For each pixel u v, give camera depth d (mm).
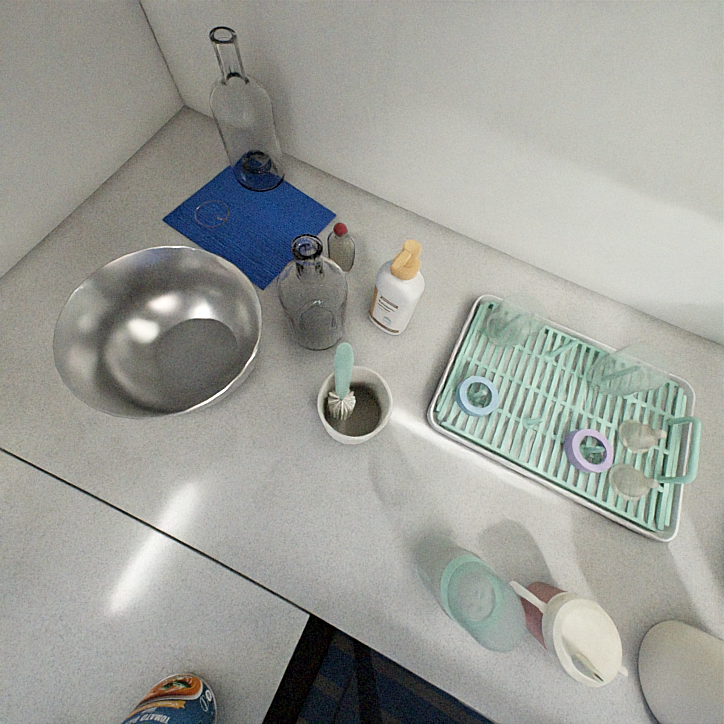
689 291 553
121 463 471
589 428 526
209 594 432
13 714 384
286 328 556
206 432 493
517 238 604
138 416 390
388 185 630
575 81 392
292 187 648
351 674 979
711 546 504
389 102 502
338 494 481
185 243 592
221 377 514
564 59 381
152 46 593
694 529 510
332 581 447
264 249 598
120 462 472
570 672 369
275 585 440
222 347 529
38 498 451
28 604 416
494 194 551
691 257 505
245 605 431
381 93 496
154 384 493
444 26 402
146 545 443
